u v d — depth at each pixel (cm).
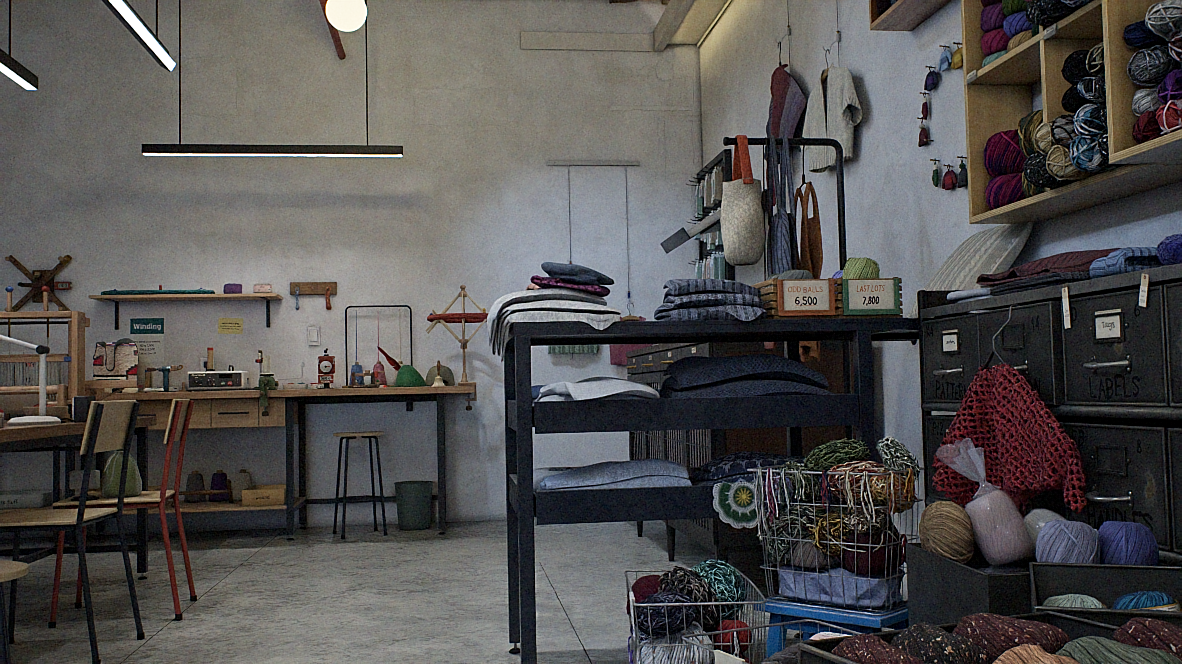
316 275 701.6
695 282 301.8
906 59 407.5
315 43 709.6
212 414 629.7
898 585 255.8
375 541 618.7
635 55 736.5
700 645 216.0
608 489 289.2
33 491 659.0
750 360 306.8
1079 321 227.1
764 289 307.6
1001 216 303.9
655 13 739.9
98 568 542.0
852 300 303.2
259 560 556.6
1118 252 218.6
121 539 378.5
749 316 295.1
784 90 530.4
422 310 708.9
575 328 290.9
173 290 671.5
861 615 249.3
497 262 716.9
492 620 398.0
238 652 356.9
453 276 712.7
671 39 729.2
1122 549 188.7
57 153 685.4
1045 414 227.2
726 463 305.6
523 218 720.7
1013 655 114.9
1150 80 225.8
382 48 715.0
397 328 706.2
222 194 696.8
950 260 336.7
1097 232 288.9
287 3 708.7
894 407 423.4
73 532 618.2
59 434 389.0
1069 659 111.9
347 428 698.7
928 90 384.3
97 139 688.9
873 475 247.5
